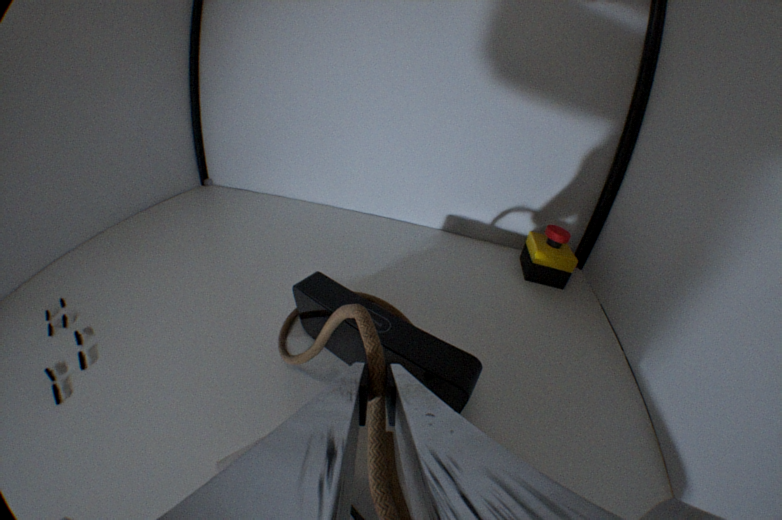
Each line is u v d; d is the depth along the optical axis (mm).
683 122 175
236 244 298
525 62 276
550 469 129
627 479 113
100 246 201
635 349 219
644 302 225
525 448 144
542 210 385
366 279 289
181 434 94
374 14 269
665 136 210
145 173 312
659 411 152
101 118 167
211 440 102
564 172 345
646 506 89
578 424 161
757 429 52
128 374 103
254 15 271
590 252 382
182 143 387
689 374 134
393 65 312
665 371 164
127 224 273
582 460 133
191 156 426
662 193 218
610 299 297
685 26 131
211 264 250
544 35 247
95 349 96
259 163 442
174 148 369
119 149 231
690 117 162
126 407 82
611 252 318
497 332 248
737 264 109
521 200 385
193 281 218
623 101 264
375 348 93
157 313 164
